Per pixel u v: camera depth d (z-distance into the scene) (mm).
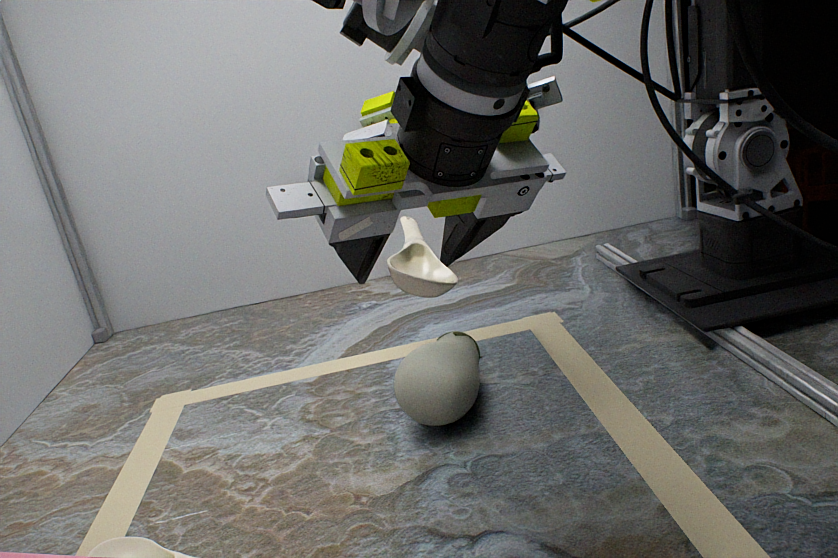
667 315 781
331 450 635
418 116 366
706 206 774
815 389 547
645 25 696
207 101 1017
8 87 964
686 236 1039
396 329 895
